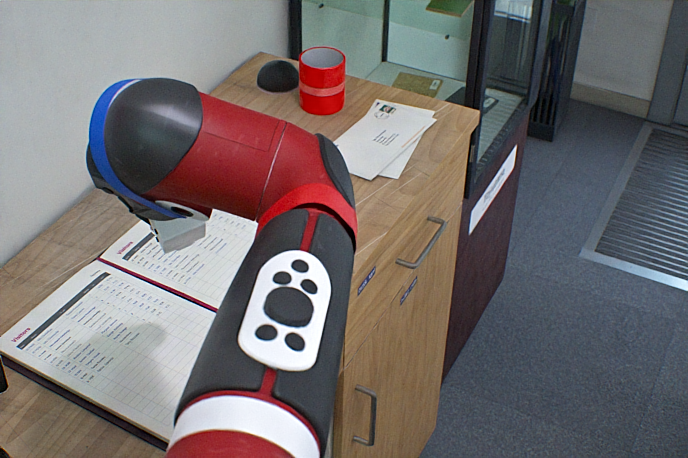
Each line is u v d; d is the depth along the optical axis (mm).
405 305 1729
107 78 1542
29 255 1443
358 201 1552
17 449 1163
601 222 3000
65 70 1443
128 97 760
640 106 3456
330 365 621
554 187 3145
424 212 1663
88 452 1161
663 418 2395
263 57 1911
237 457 530
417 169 1621
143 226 1483
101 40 1499
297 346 601
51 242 1467
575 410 2417
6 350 1275
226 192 772
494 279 2611
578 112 3501
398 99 1793
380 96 1800
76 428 1190
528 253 2888
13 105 1364
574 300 2730
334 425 1617
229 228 1481
